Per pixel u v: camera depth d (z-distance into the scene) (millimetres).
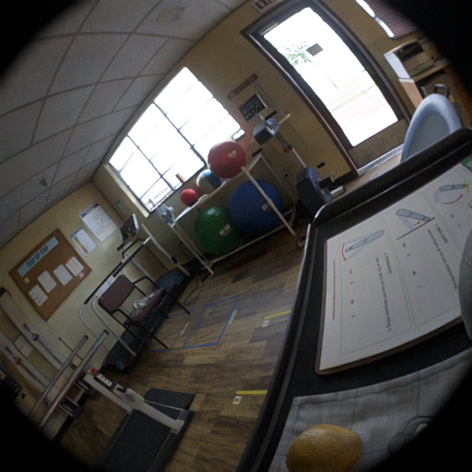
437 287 161
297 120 2638
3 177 1593
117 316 3676
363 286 242
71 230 3650
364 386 151
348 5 1578
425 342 137
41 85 1172
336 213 411
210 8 1768
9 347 1987
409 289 188
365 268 261
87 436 1720
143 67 2199
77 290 3347
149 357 2614
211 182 2928
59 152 2355
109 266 3955
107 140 3359
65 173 3006
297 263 2233
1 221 2105
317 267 340
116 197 4284
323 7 1731
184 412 1422
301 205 2589
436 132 731
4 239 2499
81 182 3948
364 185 375
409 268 207
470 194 185
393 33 1549
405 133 2310
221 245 3167
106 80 1897
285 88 2471
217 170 2708
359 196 380
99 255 3892
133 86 2457
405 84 1703
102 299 2717
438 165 278
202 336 2294
